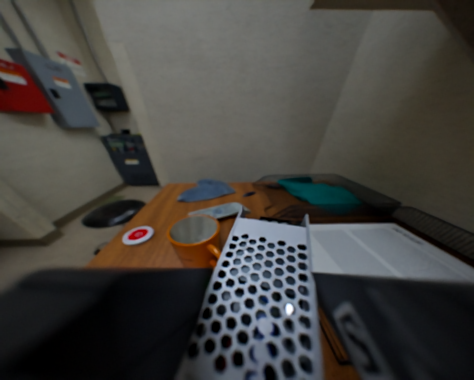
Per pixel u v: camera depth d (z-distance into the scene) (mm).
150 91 534
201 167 732
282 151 692
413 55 342
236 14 426
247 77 517
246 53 479
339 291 59
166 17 426
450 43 286
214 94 545
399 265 246
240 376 59
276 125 619
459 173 280
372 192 432
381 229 331
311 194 470
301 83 532
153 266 256
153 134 626
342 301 57
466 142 270
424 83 325
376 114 429
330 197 460
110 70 1608
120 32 442
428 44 316
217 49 471
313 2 248
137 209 915
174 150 674
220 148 674
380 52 413
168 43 459
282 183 549
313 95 556
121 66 488
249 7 419
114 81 1667
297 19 436
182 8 417
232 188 560
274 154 700
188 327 64
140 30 441
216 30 445
